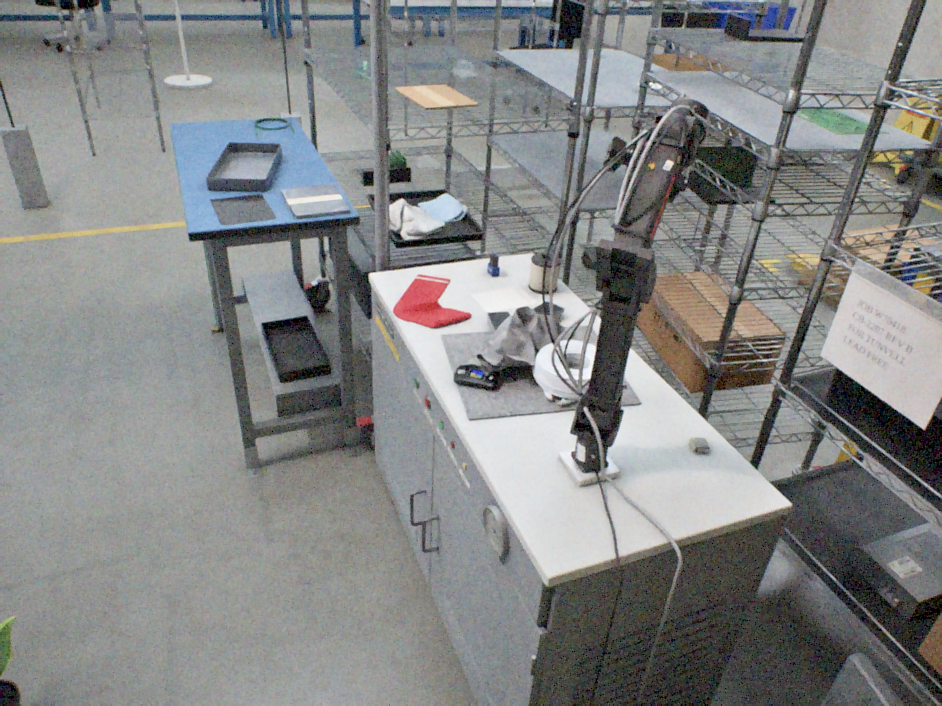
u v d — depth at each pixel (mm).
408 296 1870
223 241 1929
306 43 2662
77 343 2921
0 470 2298
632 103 2375
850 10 5964
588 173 2829
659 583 1277
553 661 1283
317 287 3194
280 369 2411
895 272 3368
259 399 2681
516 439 1419
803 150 1644
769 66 1792
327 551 2099
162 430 2504
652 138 1070
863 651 1919
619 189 2697
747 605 1458
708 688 1606
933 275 1870
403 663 1814
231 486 2297
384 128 1812
